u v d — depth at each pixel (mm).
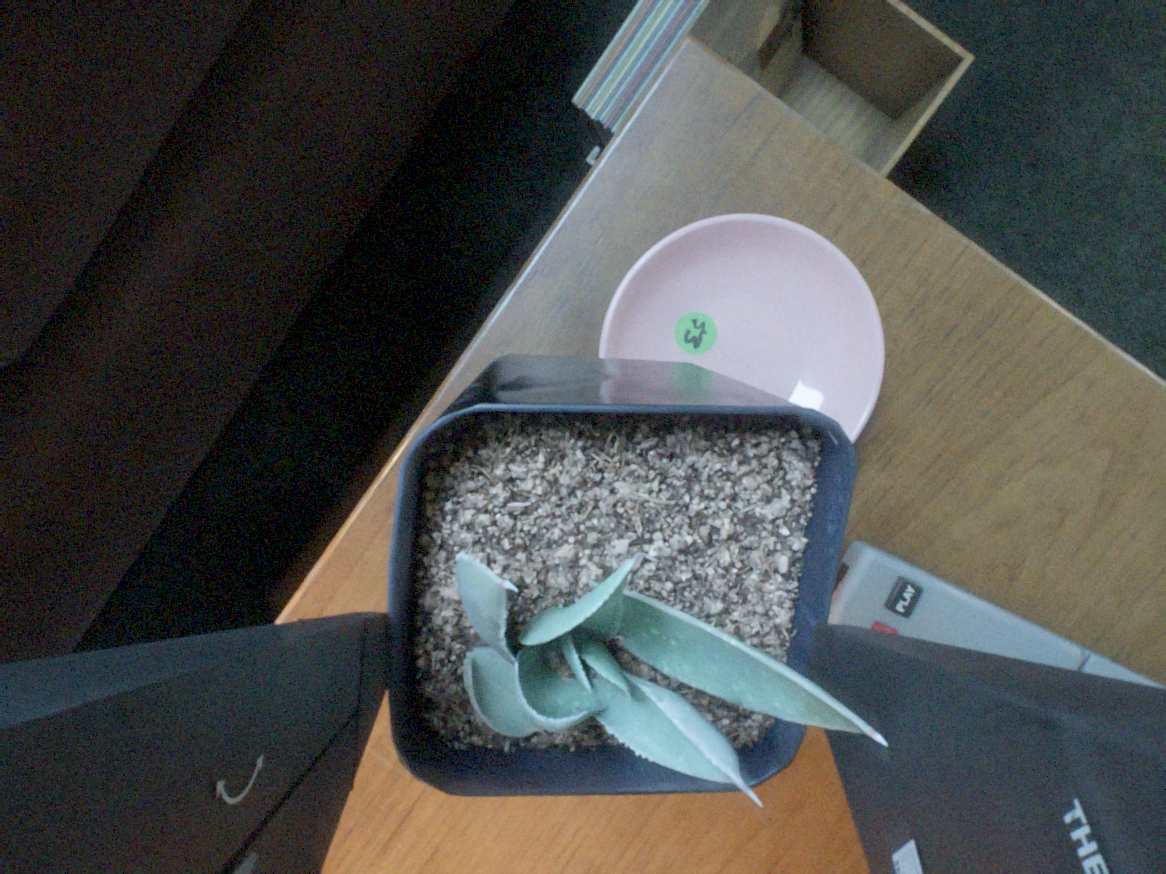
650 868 336
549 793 124
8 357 634
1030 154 1012
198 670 61
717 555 124
